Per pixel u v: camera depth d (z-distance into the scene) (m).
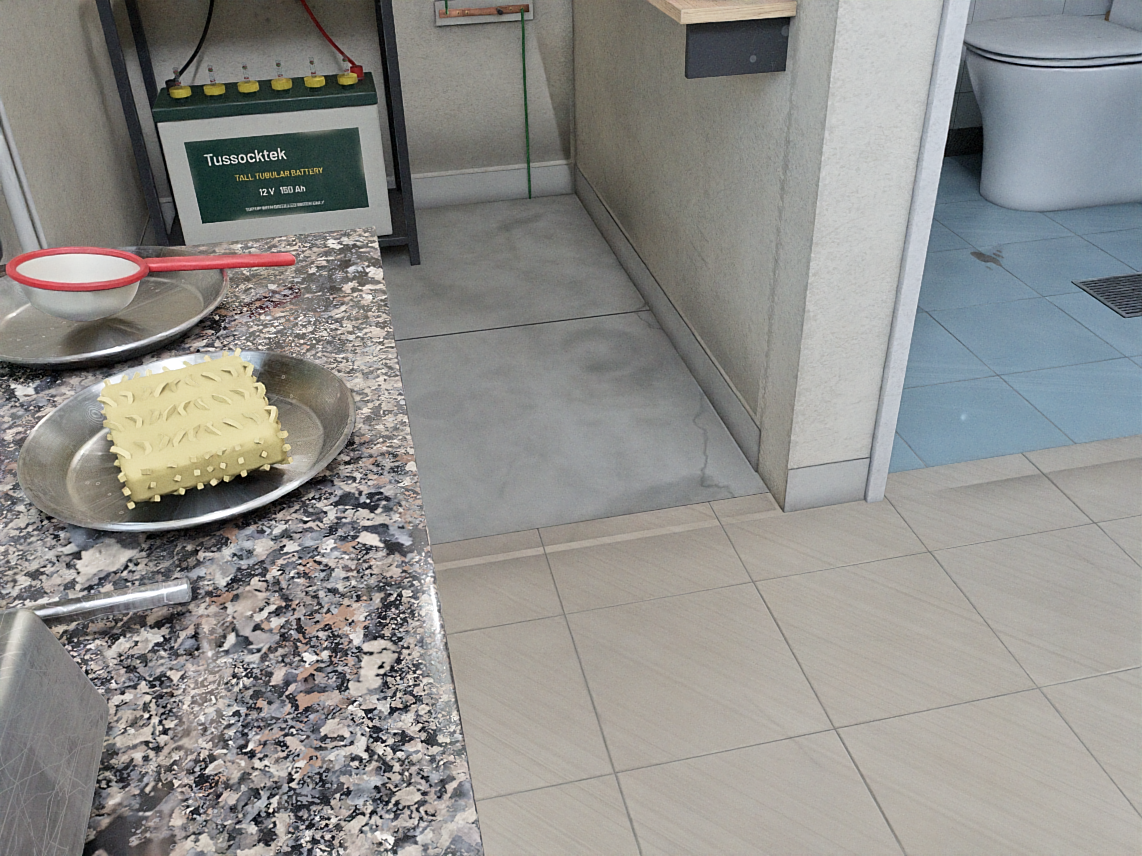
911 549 1.696
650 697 1.441
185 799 0.332
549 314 2.431
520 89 2.898
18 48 1.824
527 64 2.867
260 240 0.717
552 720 1.411
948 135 3.266
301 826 0.323
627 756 1.358
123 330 0.605
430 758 0.344
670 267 2.242
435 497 1.840
